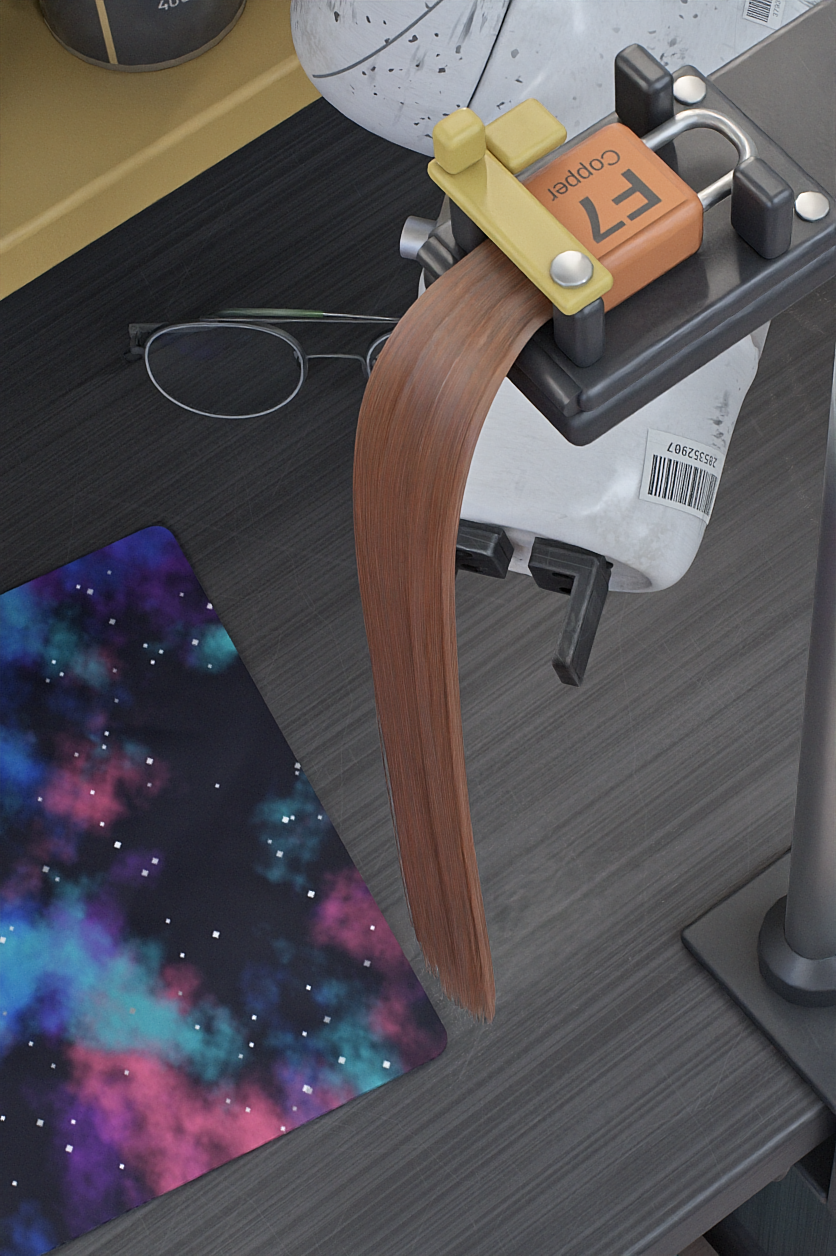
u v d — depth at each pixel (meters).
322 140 1.051
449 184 0.509
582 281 0.497
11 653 0.962
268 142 1.053
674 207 0.512
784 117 0.545
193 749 0.942
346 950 0.907
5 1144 0.886
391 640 0.588
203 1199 0.876
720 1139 0.875
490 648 0.954
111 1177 0.879
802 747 0.774
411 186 1.040
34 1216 0.875
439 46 0.674
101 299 1.026
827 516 0.675
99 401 1.007
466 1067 0.890
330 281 1.024
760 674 0.944
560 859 0.919
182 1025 0.899
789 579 0.959
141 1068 0.894
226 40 0.863
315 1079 0.889
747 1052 0.886
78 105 0.855
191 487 0.989
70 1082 0.893
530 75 0.678
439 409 0.521
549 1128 0.879
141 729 0.946
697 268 0.523
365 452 0.545
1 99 0.858
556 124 0.513
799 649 0.947
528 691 0.946
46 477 0.994
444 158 0.506
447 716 0.593
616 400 0.520
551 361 0.516
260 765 0.938
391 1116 0.884
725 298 0.520
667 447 0.674
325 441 0.994
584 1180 0.871
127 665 0.957
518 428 0.672
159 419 1.002
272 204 1.040
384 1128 0.883
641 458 0.672
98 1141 0.884
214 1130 0.883
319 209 1.038
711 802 0.924
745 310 0.527
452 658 0.571
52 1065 0.896
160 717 0.948
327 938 0.909
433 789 0.627
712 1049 0.887
